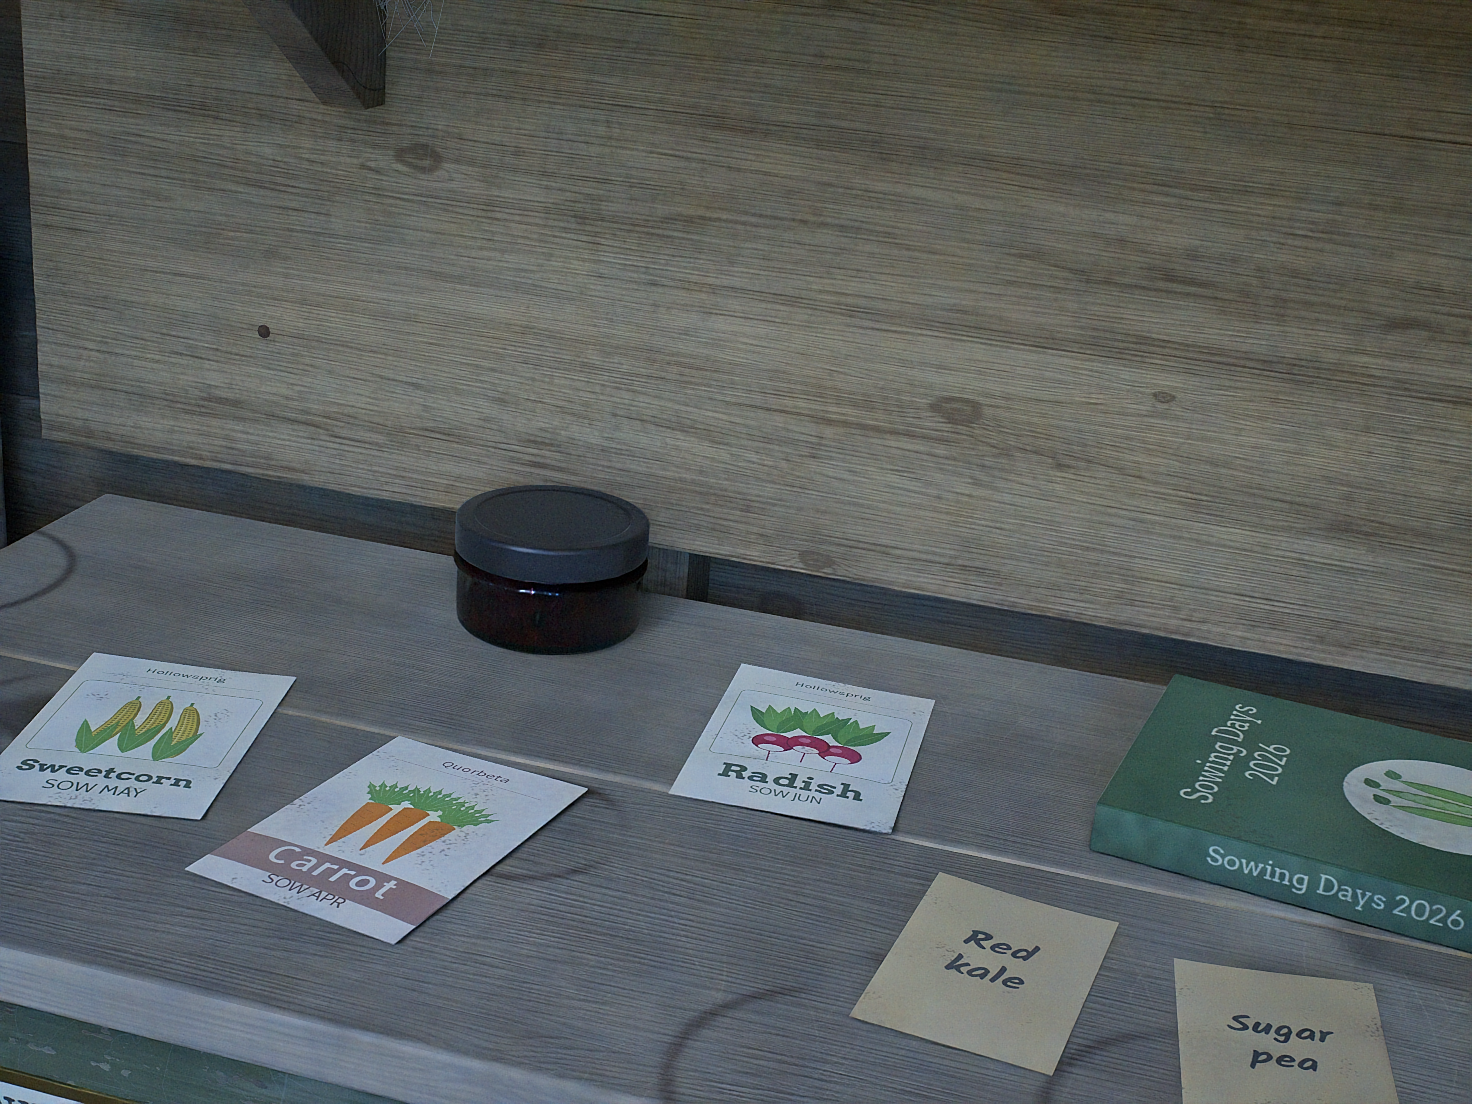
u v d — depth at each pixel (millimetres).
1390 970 675
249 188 936
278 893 661
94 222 964
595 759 776
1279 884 710
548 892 680
